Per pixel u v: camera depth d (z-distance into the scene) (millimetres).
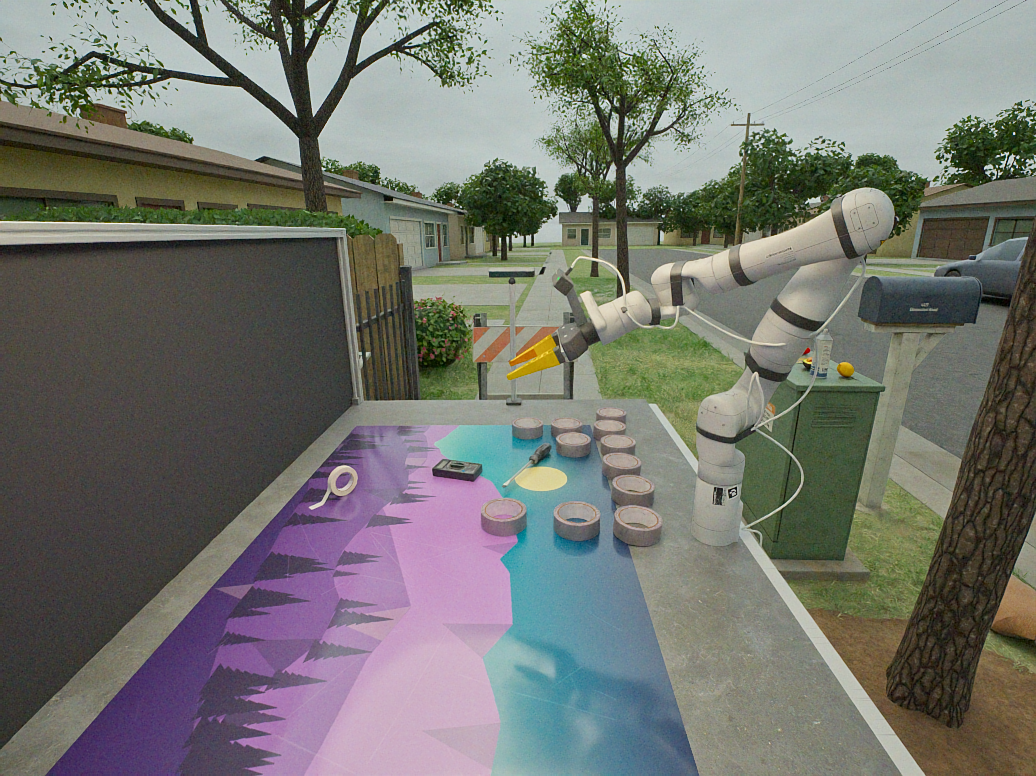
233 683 746
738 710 697
